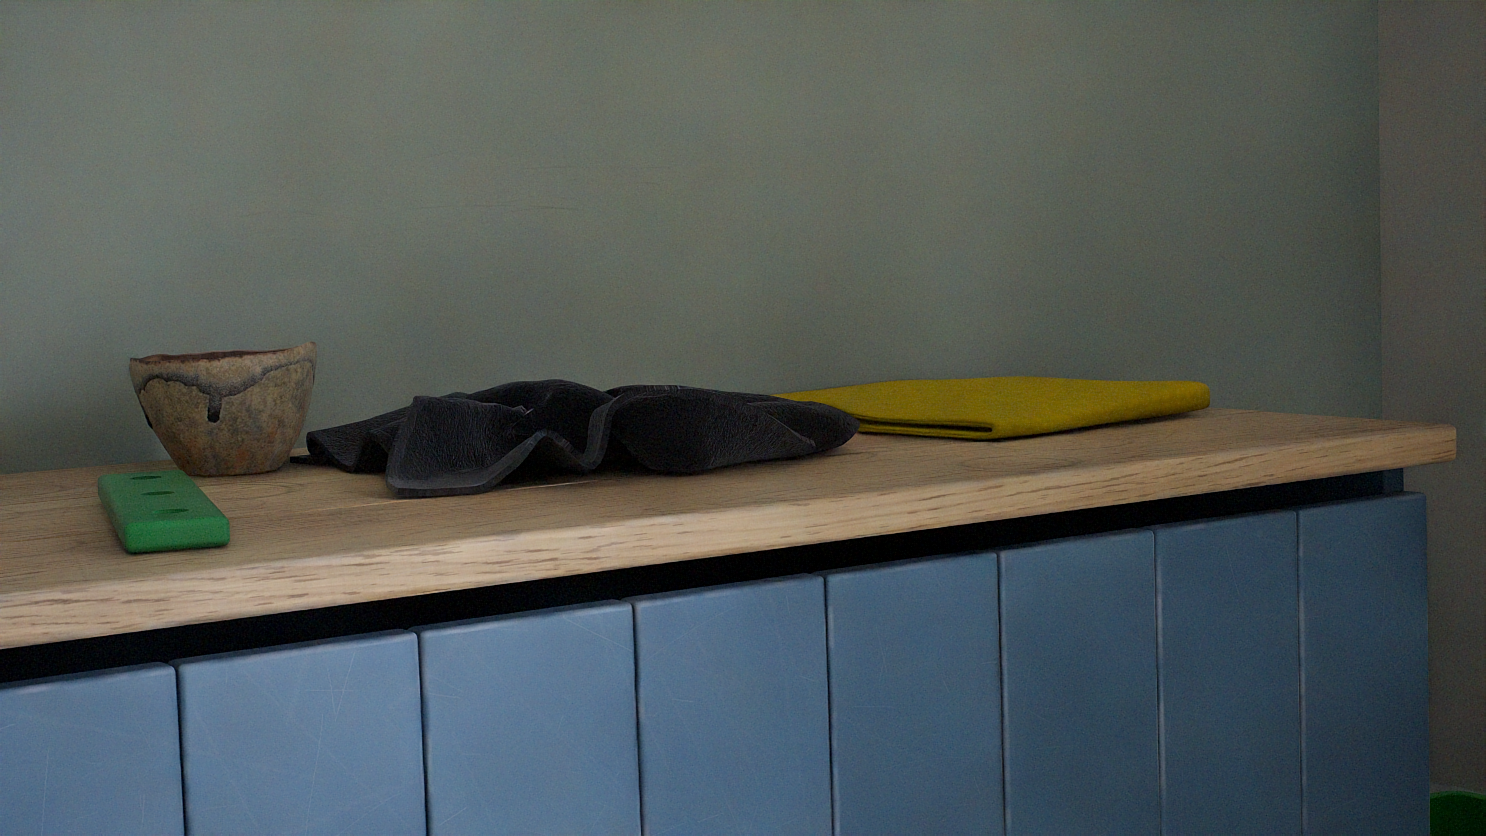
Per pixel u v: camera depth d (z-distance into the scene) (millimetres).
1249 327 1747
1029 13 1613
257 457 1161
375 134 1347
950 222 1584
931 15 1566
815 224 1522
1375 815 1207
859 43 1534
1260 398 1757
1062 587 1080
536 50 1402
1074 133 1642
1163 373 1701
